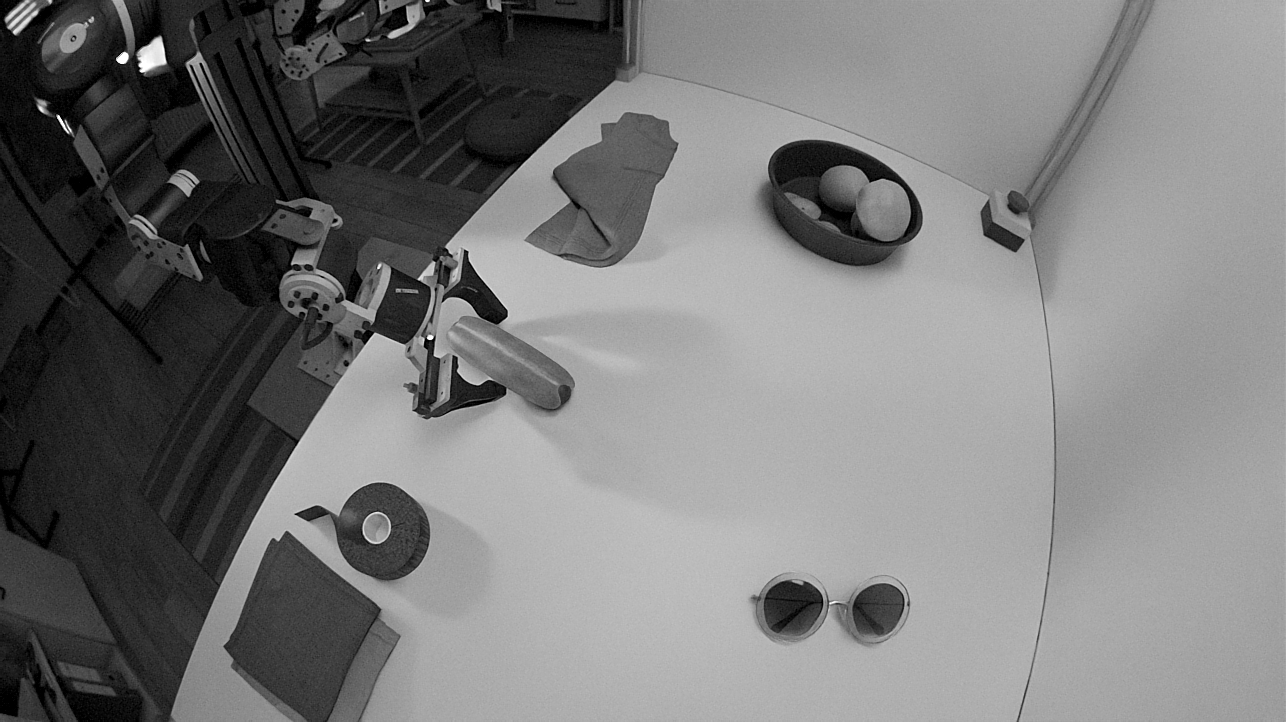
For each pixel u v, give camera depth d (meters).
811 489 0.431
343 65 1.529
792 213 0.553
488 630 0.359
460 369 0.479
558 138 0.683
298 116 2.145
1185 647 0.154
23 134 0.444
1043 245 0.601
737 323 0.520
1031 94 0.510
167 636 0.836
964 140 0.644
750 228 0.595
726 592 0.384
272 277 0.312
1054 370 0.505
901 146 0.717
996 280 0.586
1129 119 0.358
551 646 0.356
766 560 0.398
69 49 0.111
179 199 0.292
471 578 0.380
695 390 0.478
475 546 0.394
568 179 0.606
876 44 0.589
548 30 2.589
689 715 0.331
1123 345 0.364
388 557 0.359
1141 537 0.260
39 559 0.596
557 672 0.346
